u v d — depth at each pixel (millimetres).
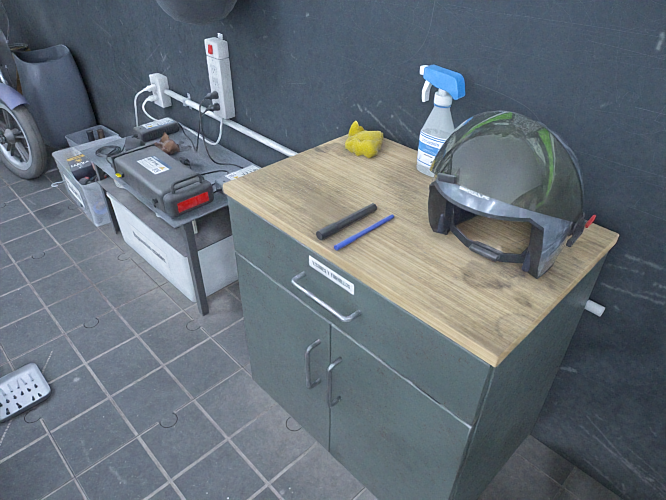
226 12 1330
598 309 973
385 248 830
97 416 1319
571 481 1185
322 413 1117
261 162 1689
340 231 869
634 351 975
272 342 1154
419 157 1033
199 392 1387
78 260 1862
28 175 2293
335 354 958
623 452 1094
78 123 2600
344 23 1169
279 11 1314
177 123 1896
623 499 1148
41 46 2958
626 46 769
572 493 1162
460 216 887
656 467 1046
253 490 1164
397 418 890
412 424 862
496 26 908
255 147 1678
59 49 2619
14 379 1407
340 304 870
